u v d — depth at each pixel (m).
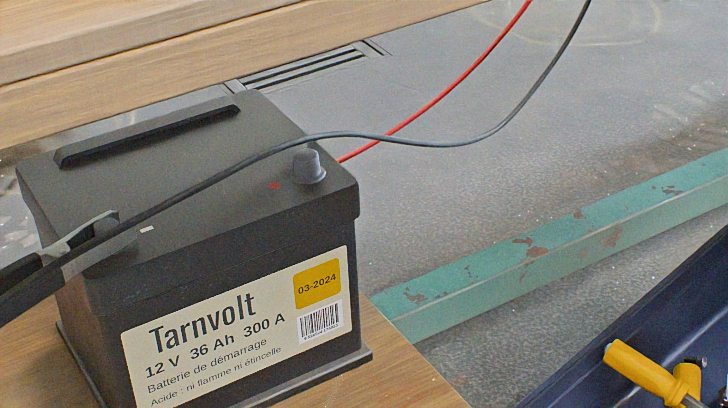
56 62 0.335
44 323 0.914
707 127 1.350
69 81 0.340
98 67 0.343
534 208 1.222
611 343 0.873
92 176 0.784
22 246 1.205
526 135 1.353
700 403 0.845
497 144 1.339
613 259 1.139
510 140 1.345
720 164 1.101
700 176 1.084
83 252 0.661
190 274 0.720
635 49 1.533
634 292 1.093
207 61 0.363
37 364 0.872
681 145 1.318
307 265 0.778
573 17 1.628
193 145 0.814
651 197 1.058
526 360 1.019
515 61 1.519
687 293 0.912
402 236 1.189
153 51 0.350
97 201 0.757
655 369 0.853
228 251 0.728
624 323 0.882
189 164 0.792
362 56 1.566
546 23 1.615
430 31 1.610
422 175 1.288
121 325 0.716
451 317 0.964
